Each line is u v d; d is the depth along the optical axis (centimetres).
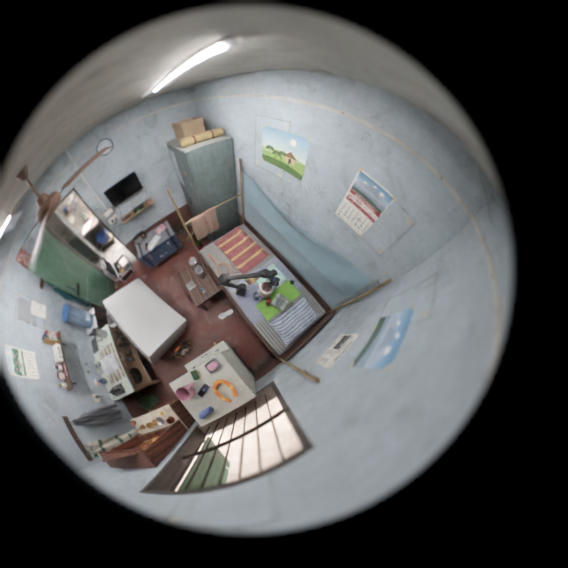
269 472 18.5
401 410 13.7
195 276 215.1
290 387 79.3
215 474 42.1
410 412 10.8
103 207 153.8
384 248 78.7
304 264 179.7
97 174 113.9
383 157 46.5
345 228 101.5
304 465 16.8
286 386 84.7
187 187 191.2
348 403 32.8
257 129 102.3
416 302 41.8
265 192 158.7
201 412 81.3
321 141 71.0
